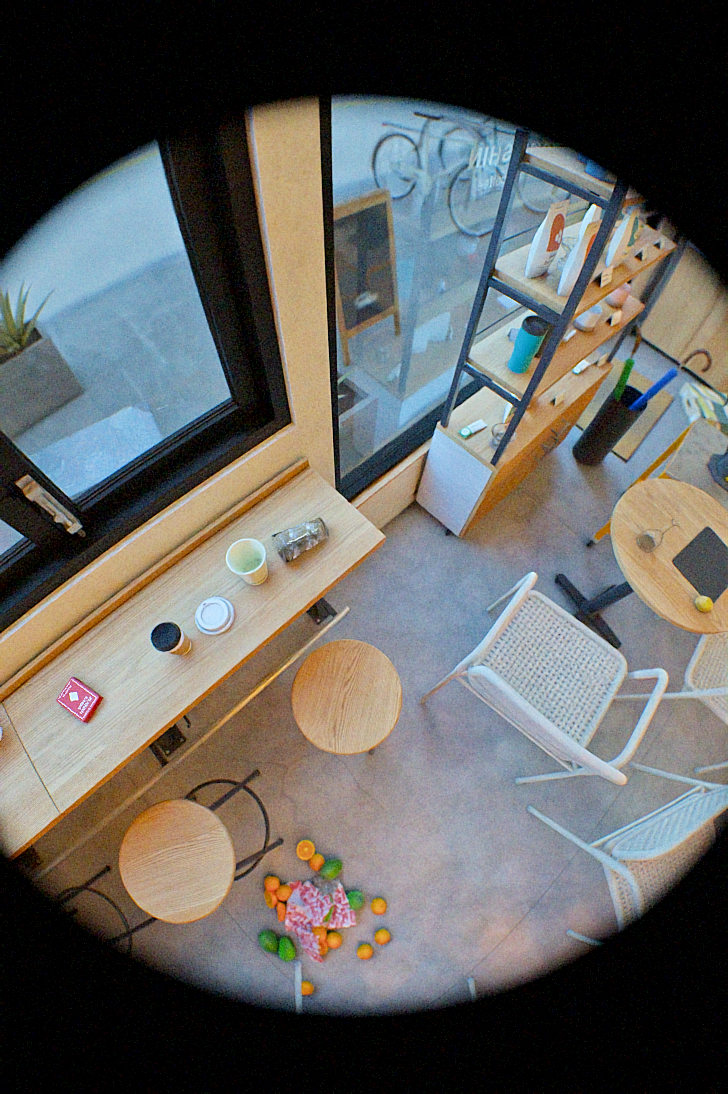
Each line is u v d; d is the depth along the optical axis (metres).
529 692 1.384
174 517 0.943
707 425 1.623
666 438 2.467
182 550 0.998
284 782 1.630
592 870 1.473
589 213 1.001
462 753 1.686
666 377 1.786
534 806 1.592
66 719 0.845
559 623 1.485
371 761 1.670
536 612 1.499
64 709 0.854
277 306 0.736
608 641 1.865
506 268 1.028
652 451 2.414
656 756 1.665
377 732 1.120
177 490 0.917
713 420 2.428
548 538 2.132
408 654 1.864
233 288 0.721
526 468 1.997
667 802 1.576
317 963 1.335
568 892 1.440
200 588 0.985
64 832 1.500
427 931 1.393
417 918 1.415
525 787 1.625
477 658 1.243
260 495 1.076
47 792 0.777
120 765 0.818
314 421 1.076
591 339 1.379
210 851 0.983
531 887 1.456
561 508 2.214
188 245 0.614
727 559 1.262
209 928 1.379
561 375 1.287
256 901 1.433
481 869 1.492
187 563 1.012
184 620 0.950
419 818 1.577
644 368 2.760
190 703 0.871
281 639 1.885
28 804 0.761
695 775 1.619
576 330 1.397
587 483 2.291
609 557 2.089
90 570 0.861
